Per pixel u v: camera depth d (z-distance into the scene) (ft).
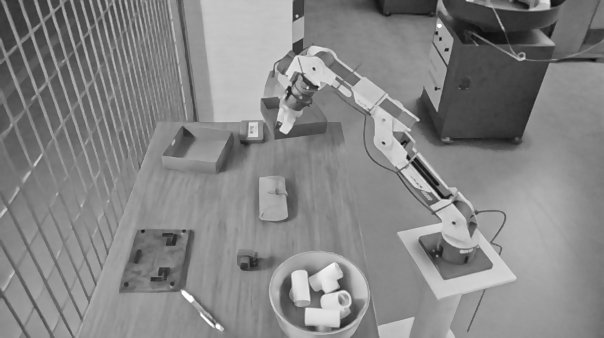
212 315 3.201
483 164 8.822
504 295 6.513
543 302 6.431
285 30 7.210
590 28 11.718
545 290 6.588
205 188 4.223
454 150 9.157
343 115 10.095
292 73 3.901
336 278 3.248
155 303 3.270
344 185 4.281
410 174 3.789
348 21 14.257
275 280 3.179
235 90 7.825
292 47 7.368
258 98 7.929
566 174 8.621
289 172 4.417
